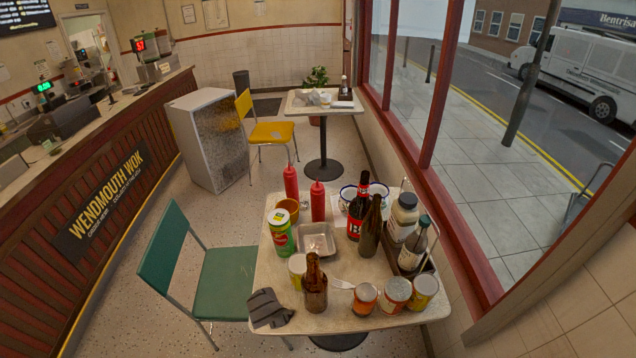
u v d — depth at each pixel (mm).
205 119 1781
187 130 1797
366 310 585
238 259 1083
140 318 1223
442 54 1005
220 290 952
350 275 740
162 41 2271
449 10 874
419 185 1376
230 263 1064
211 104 1781
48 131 1131
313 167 2443
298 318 631
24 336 704
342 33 3706
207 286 964
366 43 2519
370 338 1193
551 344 404
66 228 1063
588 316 327
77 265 1117
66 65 2330
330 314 639
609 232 283
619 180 256
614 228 277
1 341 590
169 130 2336
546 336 424
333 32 3855
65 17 2322
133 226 1759
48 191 973
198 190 2232
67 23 3890
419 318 612
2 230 698
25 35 1806
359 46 2592
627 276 263
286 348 1159
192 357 1082
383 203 900
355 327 606
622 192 251
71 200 1126
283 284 718
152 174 2033
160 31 2201
